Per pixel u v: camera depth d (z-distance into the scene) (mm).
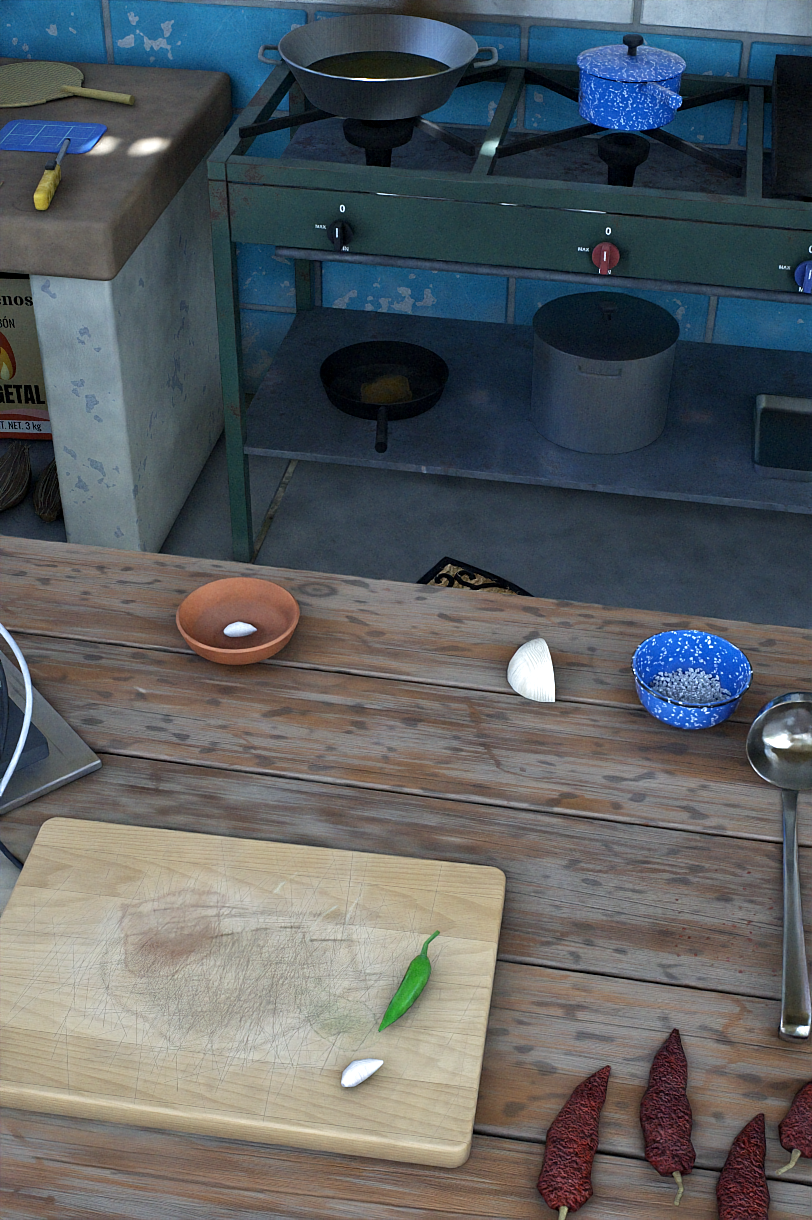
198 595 1469
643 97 2577
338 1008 1111
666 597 2947
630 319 2834
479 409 2983
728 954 1181
